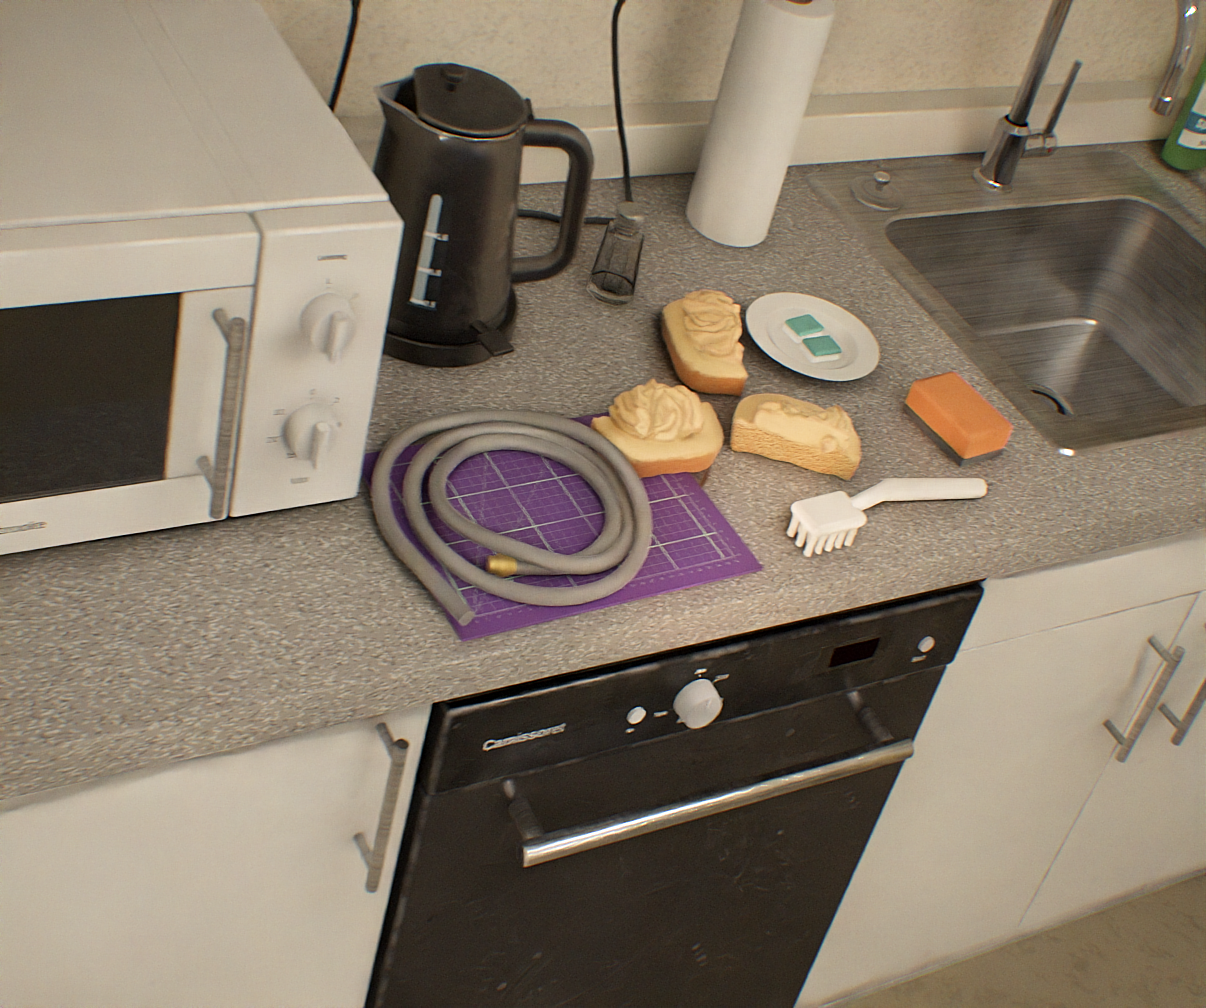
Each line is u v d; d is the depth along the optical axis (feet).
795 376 5.914
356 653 4.510
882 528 5.407
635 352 5.800
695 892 6.103
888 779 6.267
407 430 5.131
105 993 4.943
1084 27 7.589
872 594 5.310
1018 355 7.469
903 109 7.162
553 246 6.166
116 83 4.527
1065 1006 8.168
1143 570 6.305
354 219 4.326
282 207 4.302
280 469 4.674
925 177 7.194
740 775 5.771
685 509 5.233
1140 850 7.869
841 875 6.548
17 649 4.262
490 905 5.534
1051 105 7.544
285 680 4.387
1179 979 8.450
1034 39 7.488
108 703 4.203
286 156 4.456
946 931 7.406
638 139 6.567
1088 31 7.617
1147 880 8.126
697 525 5.191
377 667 4.491
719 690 5.382
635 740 5.331
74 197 4.109
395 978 5.530
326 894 5.155
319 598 4.626
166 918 4.868
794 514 5.218
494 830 5.291
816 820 6.200
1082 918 8.596
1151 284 7.581
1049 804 7.125
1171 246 7.477
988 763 6.649
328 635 4.534
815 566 5.196
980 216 7.124
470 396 5.419
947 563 5.403
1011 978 8.217
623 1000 6.335
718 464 5.454
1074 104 7.610
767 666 5.427
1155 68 7.976
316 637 4.519
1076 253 7.549
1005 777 6.789
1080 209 7.402
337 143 4.560
